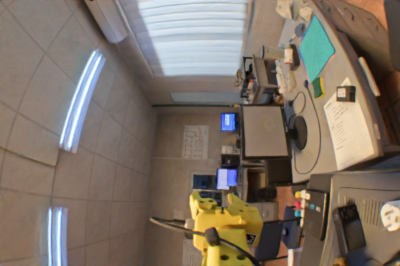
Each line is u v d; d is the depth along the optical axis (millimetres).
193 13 1769
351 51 499
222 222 149
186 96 3782
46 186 1201
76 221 1546
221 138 4184
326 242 310
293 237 1290
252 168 3193
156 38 2154
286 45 1042
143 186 3638
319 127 702
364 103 398
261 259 1237
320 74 671
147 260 3302
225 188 3524
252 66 2255
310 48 719
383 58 578
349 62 451
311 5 617
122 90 2689
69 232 1397
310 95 780
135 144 3274
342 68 499
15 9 637
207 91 3475
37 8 852
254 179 3647
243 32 1963
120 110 2669
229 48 2268
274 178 1227
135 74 3029
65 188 1457
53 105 1313
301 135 876
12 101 843
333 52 535
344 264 203
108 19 1663
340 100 500
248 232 147
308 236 399
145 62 2595
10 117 836
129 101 2963
